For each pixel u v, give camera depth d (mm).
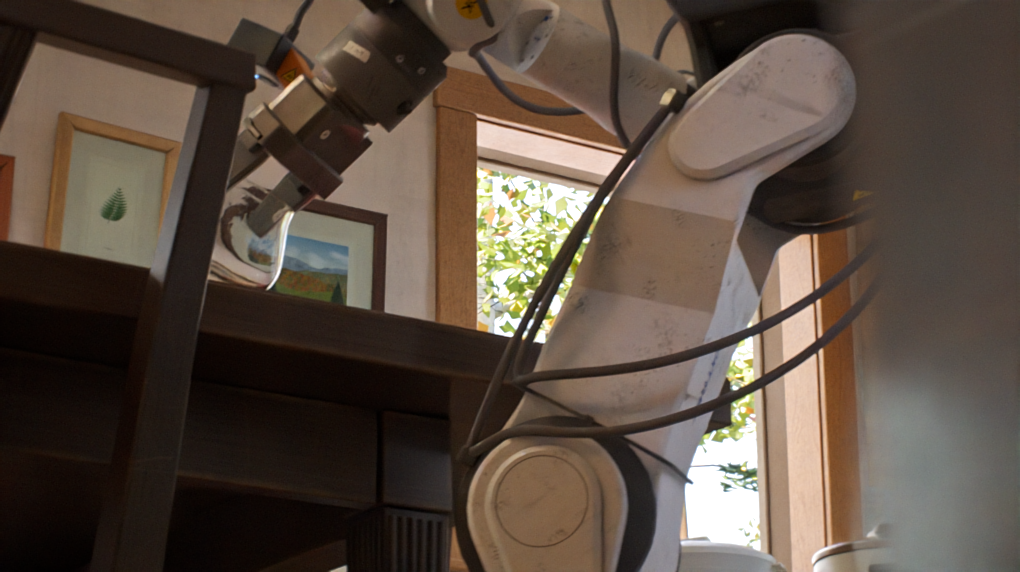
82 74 4263
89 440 1724
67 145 4171
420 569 1844
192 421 1776
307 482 1816
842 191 1730
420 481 1865
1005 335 107
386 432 1861
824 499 4960
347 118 1905
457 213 4619
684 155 1683
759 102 1683
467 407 1867
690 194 1682
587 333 1698
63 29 1546
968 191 111
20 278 1610
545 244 7566
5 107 1520
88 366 1740
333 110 1889
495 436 1651
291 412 1825
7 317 1643
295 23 1981
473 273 4600
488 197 8027
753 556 4297
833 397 5031
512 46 1972
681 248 1683
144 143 4258
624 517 1612
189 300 1610
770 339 5235
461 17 1872
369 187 4543
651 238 1689
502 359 1674
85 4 1565
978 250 109
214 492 2133
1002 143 109
